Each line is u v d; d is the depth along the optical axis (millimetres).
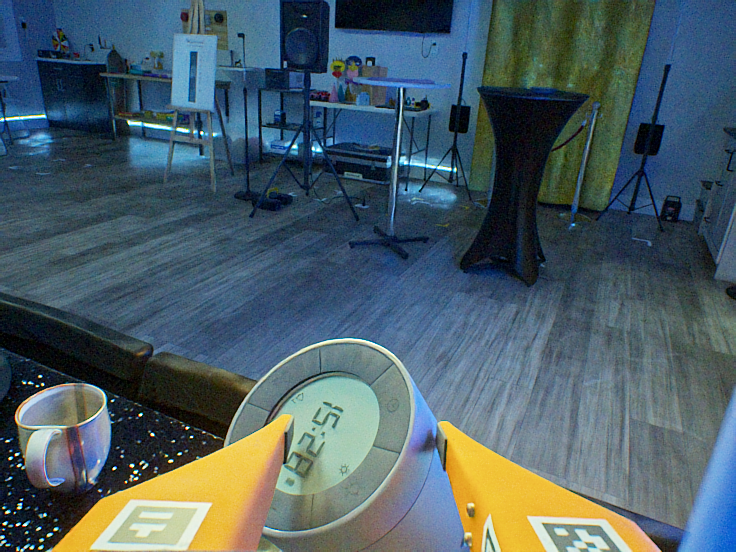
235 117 6360
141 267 3034
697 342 2578
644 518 559
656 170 4646
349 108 5014
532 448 1806
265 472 144
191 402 749
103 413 583
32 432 545
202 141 4583
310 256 3344
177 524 110
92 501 591
